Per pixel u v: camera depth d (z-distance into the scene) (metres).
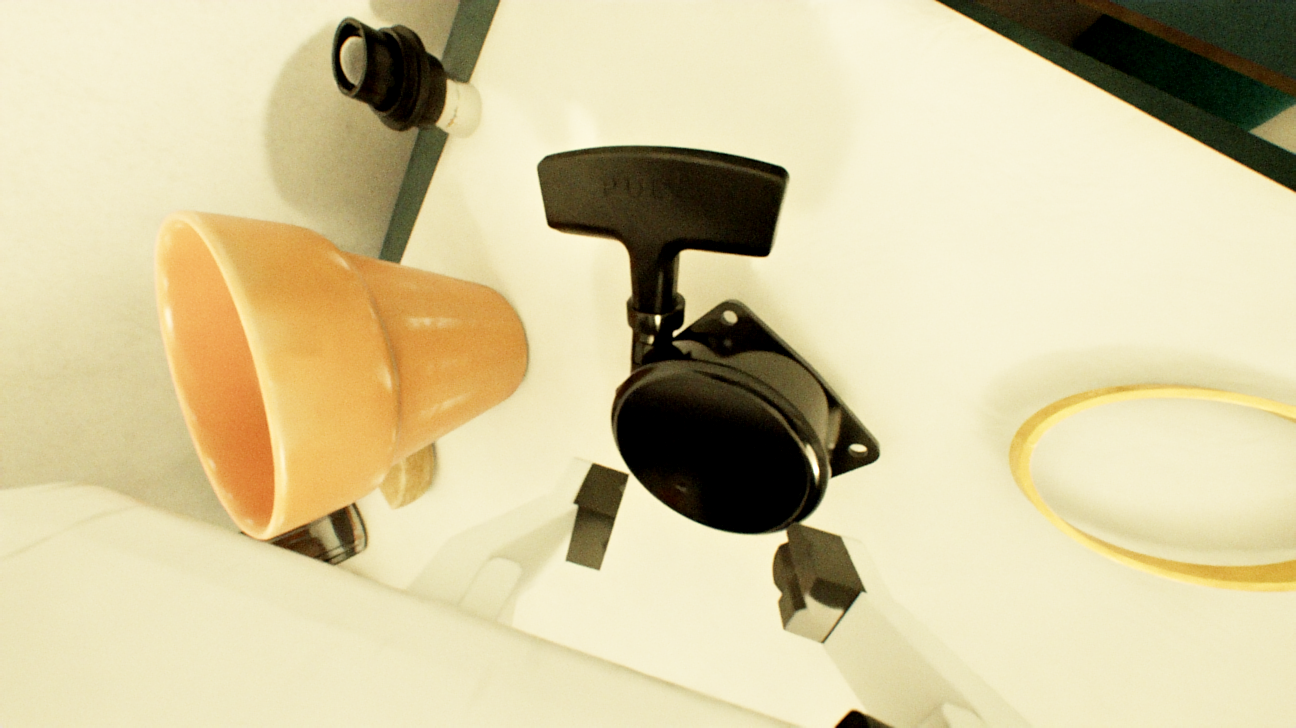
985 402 0.130
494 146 0.221
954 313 0.130
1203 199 0.101
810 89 0.139
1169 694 0.119
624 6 0.168
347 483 0.143
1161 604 0.118
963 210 0.124
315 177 0.292
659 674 0.232
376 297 0.153
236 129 0.243
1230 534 0.108
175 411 0.365
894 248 0.135
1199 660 0.115
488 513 0.295
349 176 0.307
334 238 0.338
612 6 0.170
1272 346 0.099
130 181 0.230
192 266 0.170
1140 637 0.121
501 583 0.056
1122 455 0.116
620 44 0.172
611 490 0.082
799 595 0.077
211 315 0.189
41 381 0.277
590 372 0.216
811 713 0.184
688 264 0.174
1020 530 0.132
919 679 0.060
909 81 0.125
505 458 0.271
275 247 0.130
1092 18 0.398
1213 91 0.308
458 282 0.212
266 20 0.217
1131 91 0.138
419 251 0.277
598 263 0.200
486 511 0.296
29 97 0.186
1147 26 0.143
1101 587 0.124
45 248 0.228
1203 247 0.102
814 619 0.075
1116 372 0.113
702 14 0.153
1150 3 0.136
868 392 0.147
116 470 0.372
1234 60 0.134
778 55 0.142
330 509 0.152
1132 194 0.106
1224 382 0.104
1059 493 0.125
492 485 0.286
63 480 0.345
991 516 0.135
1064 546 0.127
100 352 0.288
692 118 0.162
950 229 0.126
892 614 0.067
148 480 0.406
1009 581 0.136
